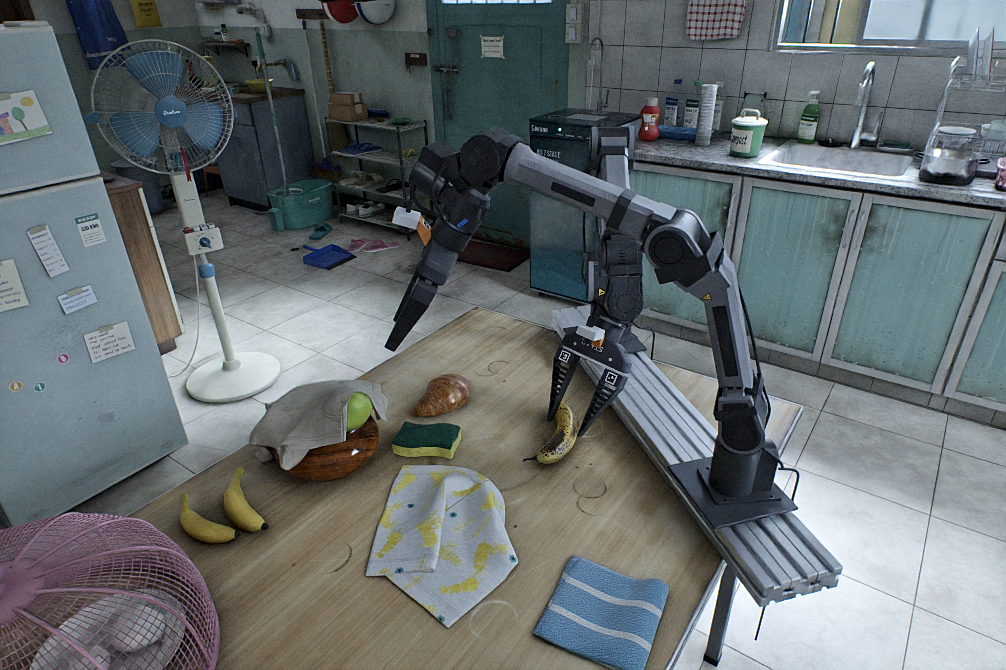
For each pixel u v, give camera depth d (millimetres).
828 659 1566
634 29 3074
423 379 1331
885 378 2490
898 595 1725
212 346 3012
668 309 2935
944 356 2336
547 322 3159
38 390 1817
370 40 4075
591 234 3043
